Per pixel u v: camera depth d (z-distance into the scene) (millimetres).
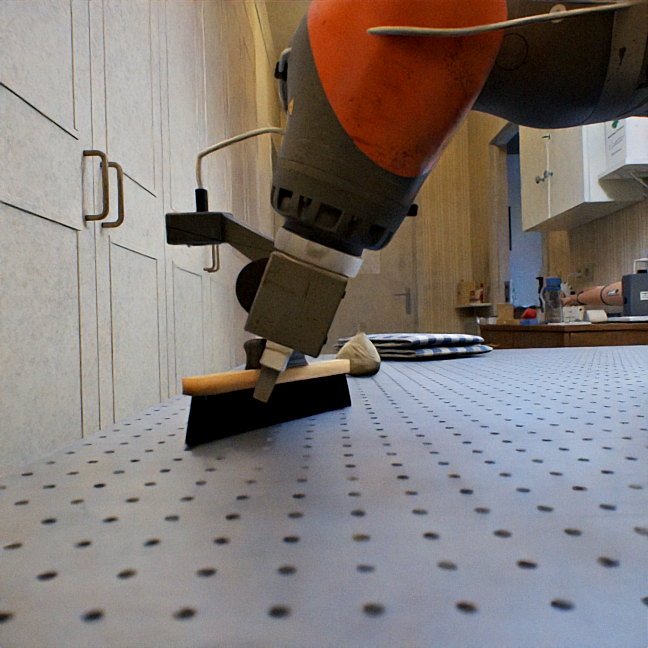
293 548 191
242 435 394
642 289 1853
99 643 136
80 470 308
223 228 403
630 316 1869
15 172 640
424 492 250
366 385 691
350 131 352
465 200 4456
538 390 594
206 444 367
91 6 865
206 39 1717
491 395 565
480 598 153
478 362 1016
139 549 194
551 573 167
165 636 139
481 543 191
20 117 654
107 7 930
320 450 340
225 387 382
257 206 2842
